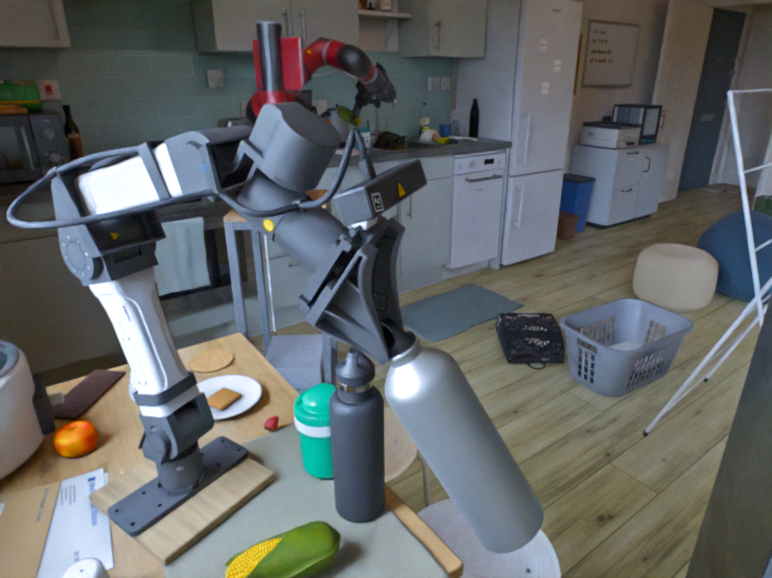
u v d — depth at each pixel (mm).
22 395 795
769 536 683
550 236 3928
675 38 4904
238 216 1730
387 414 1434
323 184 2703
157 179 522
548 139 3575
